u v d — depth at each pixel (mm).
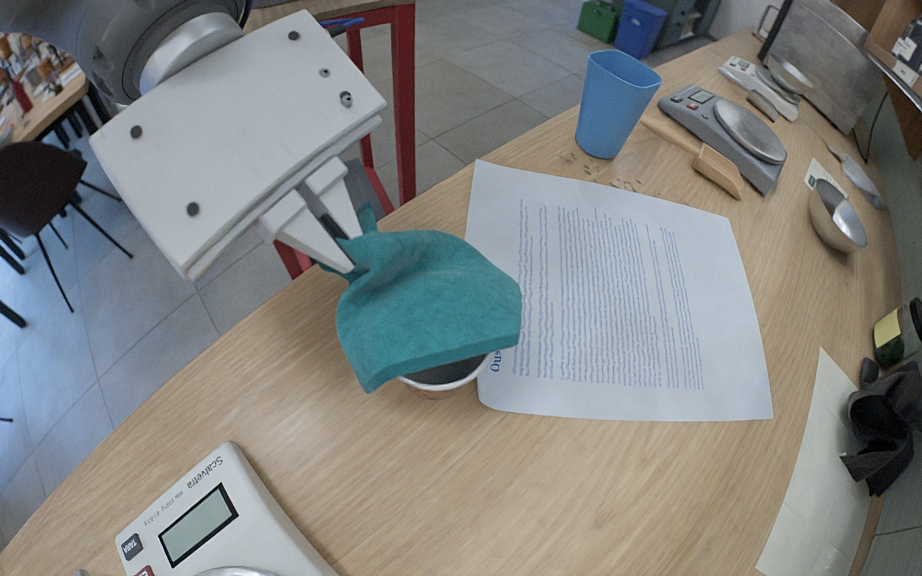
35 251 1235
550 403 240
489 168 337
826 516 187
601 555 190
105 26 86
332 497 201
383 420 228
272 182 152
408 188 946
